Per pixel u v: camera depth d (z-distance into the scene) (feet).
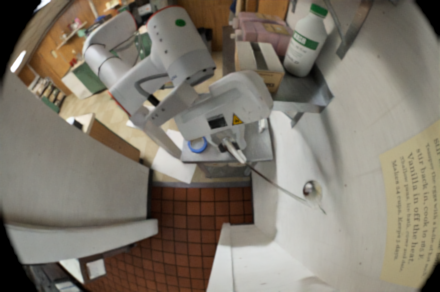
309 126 1.176
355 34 0.398
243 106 0.605
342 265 0.531
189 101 0.461
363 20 0.285
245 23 0.946
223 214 4.372
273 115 2.212
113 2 2.668
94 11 2.455
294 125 1.478
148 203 4.235
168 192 4.604
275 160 2.211
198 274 3.540
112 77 0.658
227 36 1.217
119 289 2.765
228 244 2.050
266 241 2.149
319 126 1.016
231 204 4.495
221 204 4.494
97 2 2.140
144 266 3.478
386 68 0.296
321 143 1.002
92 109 6.197
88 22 2.933
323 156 0.977
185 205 4.460
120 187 2.915
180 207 4.428
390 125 0.354
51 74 4.087
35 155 0.625
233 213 4.386
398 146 0.310
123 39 1.050
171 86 0.903
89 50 0.683
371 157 0.496
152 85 0.782
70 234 0.937
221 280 0.923
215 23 5.730
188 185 4.702
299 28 0.632
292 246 1.375
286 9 1.025
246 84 0.520
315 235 0.966
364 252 0.397
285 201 1.756
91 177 1.952
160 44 0.518
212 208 4.442
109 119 5.809
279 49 0.994
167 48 0.521
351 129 0.653
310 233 1.054
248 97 0.568
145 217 3.896
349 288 0.360
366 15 0.244
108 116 5.889
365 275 0.303
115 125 5.652
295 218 1.414
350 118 0.652
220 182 4.753
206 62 0.589
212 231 4.157
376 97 0.418
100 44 0.798
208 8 4.777
